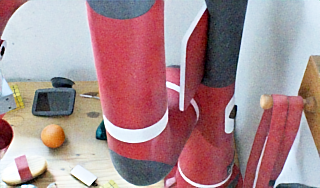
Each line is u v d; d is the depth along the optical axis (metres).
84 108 1.288
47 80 1.409
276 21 0.797
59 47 1.306
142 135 0.633
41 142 1.194
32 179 1.090
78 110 1.282
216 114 0.829
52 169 1.126
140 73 0.549
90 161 1.143
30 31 1.261
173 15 1.221
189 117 0.786
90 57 1.336
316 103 0.548
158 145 0.672
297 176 0.689
